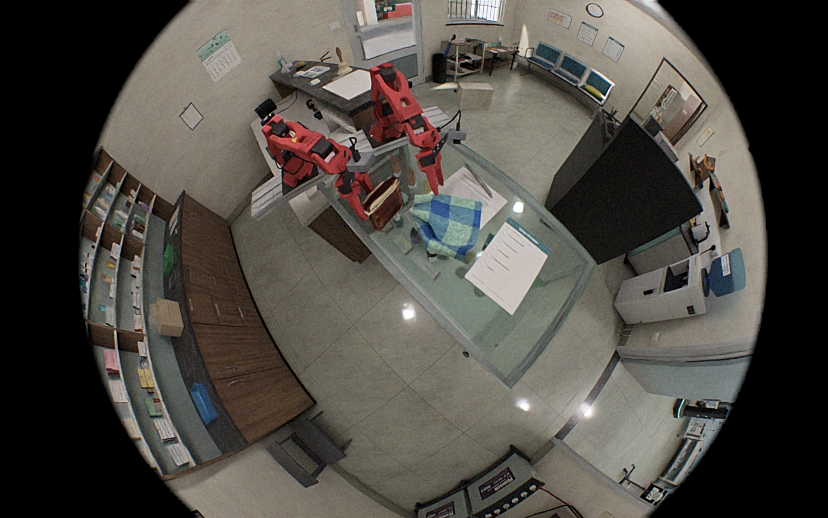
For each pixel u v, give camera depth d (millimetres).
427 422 1133
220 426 375
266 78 948
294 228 1635
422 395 1204
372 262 1509
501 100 2154
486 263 464
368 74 639
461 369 1254
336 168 327
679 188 387
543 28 1526
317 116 1016
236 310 1068
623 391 999
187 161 804
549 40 1692
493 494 613
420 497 854
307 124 1019
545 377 1182
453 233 483
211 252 1104
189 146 739
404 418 1148
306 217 787
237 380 636
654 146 400
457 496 751
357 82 616
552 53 1869
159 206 678
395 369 1270
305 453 865
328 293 1447
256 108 1072
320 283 1472
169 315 452
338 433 1092
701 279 365
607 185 816
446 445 1060
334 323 1377
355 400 1194
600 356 1172
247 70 731
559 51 1747
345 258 1527
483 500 597
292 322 1379
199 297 745
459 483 906
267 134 279
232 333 883
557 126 2002
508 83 2363
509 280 450
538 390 1154
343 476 876
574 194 1066
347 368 1273
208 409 364
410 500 838
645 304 903
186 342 505
